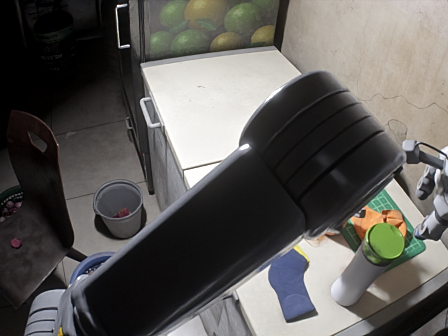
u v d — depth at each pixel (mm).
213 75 1359
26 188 1343
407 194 1107
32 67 2923
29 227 1330
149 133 1606
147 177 1891
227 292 260
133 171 2140
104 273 268
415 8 880
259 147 240
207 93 1273
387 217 911
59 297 337
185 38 1406
